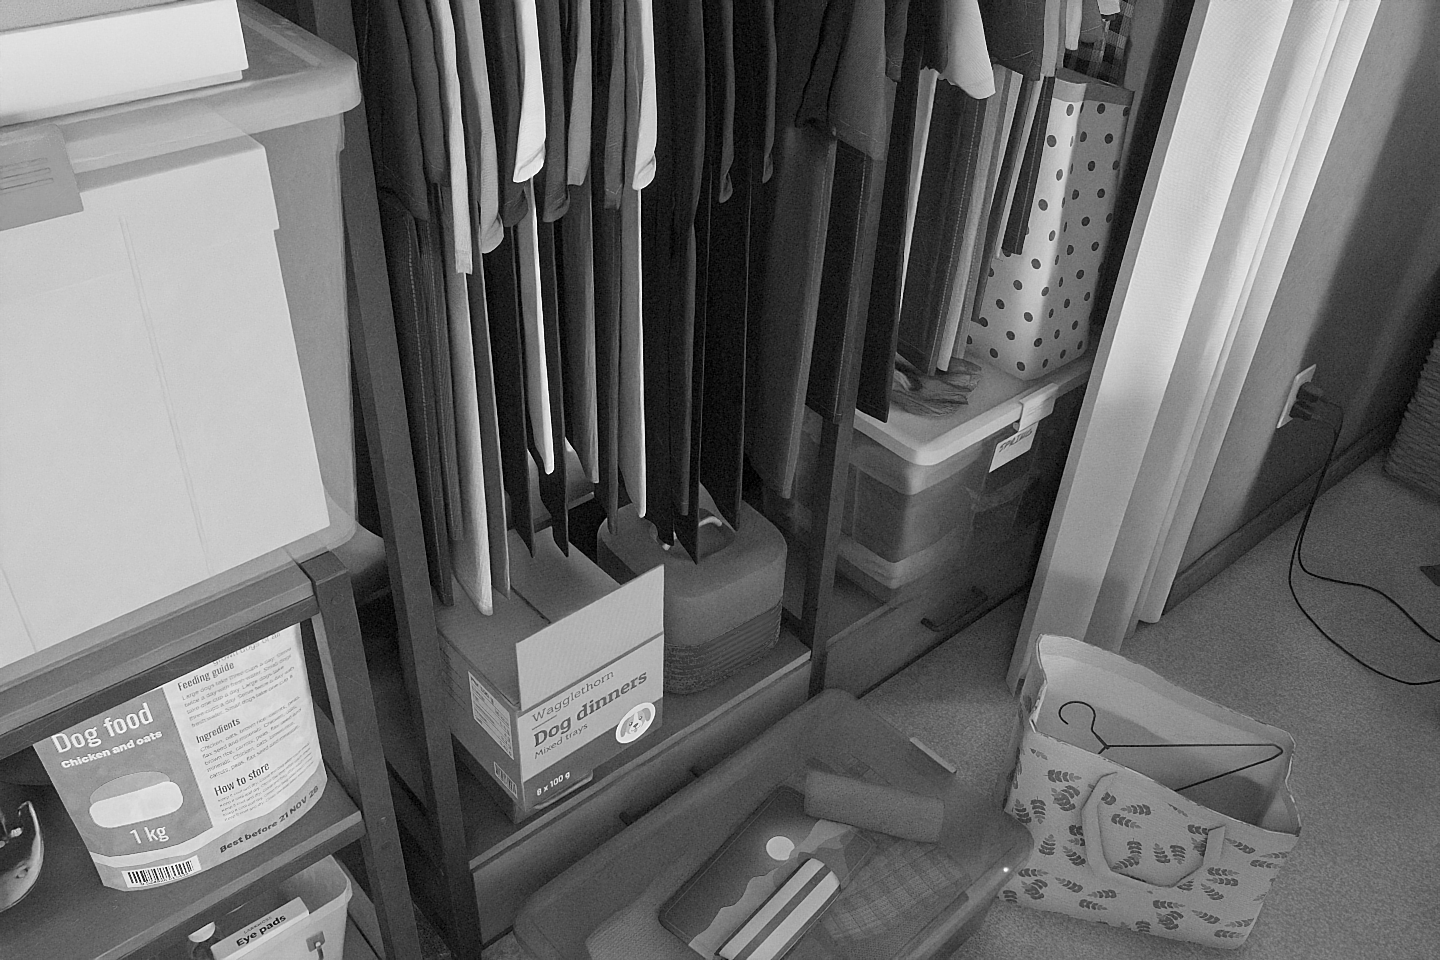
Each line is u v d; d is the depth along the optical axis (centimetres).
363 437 128.1
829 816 164.1
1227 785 176.6
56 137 68.6
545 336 128.5
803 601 181.5
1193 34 146.1
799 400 154.0
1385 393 261.9
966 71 134.3
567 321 130.2
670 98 117.7
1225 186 156.7
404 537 119.3
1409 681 219.2
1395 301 235.5
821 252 141.6
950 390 176.8
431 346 110.6
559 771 145.1
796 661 183.2
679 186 118.7
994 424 175.6
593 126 118.8
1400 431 263.5
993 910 178.5
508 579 134.8
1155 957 173.4
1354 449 262.8
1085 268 180.2
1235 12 145.4
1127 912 174.5
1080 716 175.9
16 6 67.9
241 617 96.2
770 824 165.6
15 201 68.7
